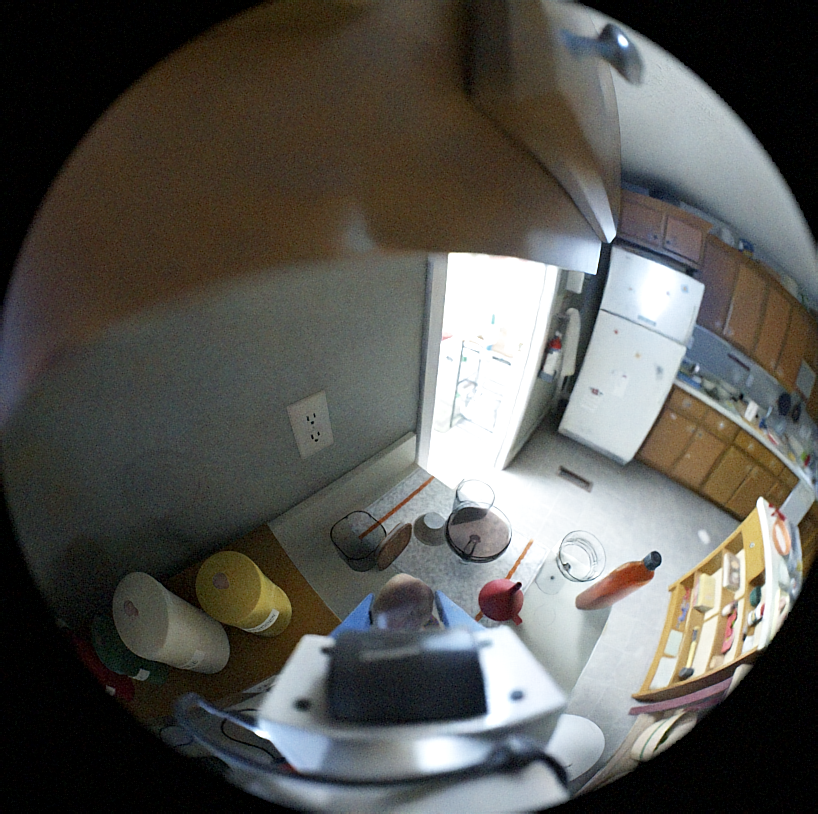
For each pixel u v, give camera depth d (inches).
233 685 5.43
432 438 84.97
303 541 19.29
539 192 2.99
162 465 9.25
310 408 15.97
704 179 19.79
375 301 16.62
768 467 28.56
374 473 23.30
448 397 105.29
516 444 77.67
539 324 50.59
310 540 19.54
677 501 58.39
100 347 5.14
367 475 22.59
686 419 55.73
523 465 76.23
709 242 36.05
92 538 4.95
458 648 2.29
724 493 45.86
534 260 3.74
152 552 8.95
